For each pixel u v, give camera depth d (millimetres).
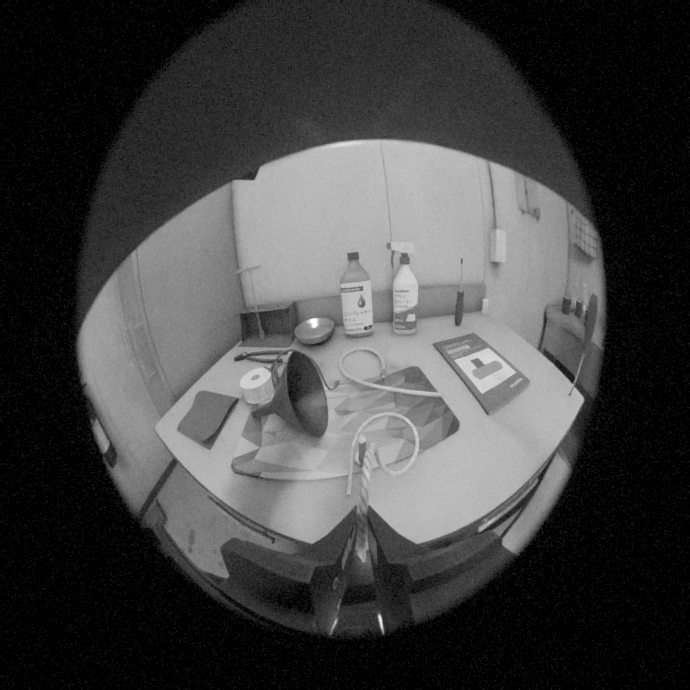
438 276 569
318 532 111
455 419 208
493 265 509
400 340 487
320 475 179
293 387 291
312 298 660
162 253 270
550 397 108
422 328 528
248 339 626
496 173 390
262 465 187
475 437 166
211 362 469
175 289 330
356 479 173
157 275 258
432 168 462
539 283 452
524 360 236
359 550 50
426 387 294
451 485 125
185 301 372
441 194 484
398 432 224
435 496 122
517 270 481
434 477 145
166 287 294
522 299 507
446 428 201
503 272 505
